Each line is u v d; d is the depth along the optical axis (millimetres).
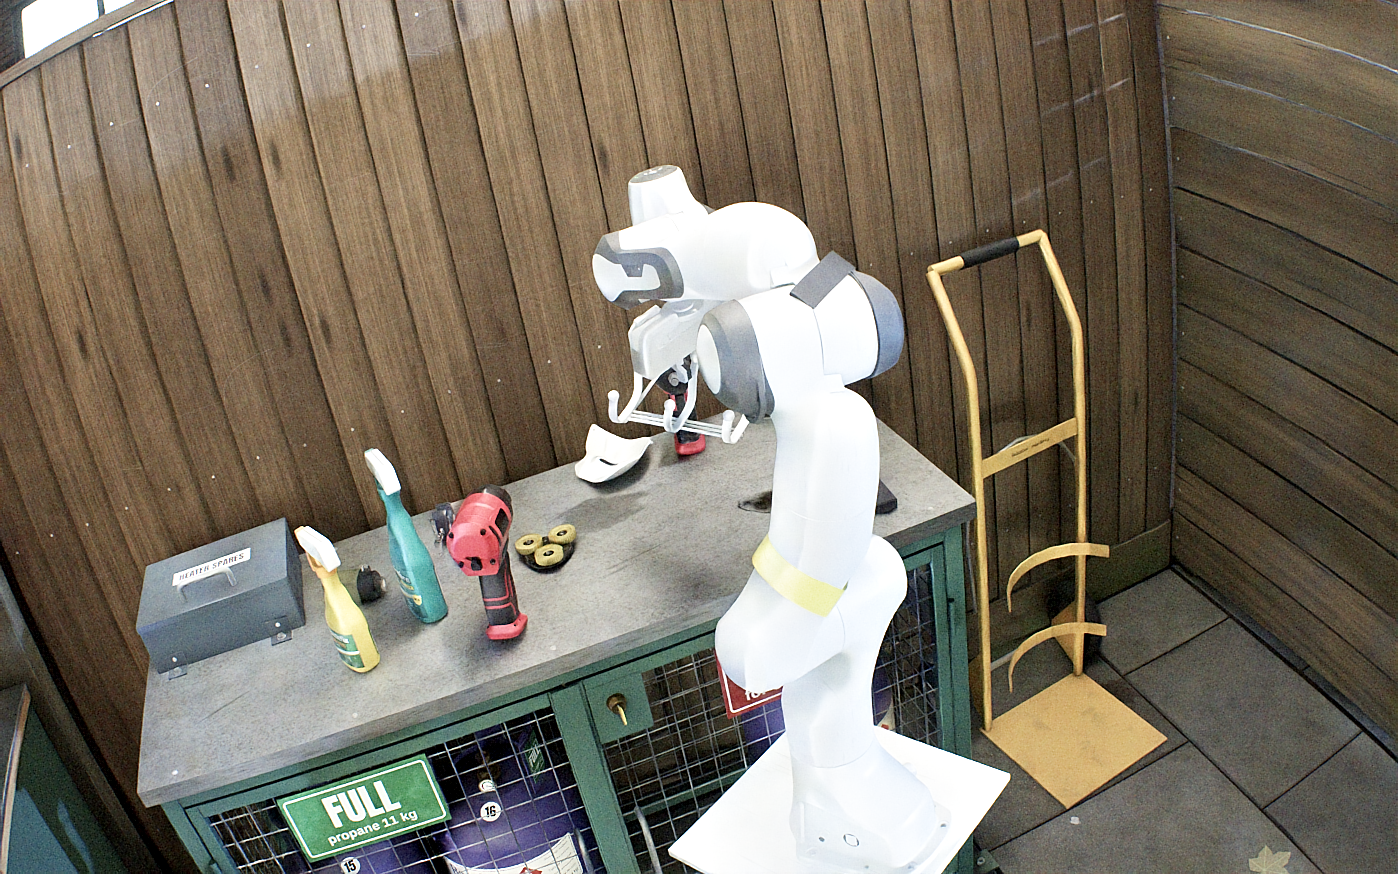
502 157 1993
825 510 1138
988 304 2484
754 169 2171
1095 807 2353
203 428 1973
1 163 1614
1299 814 2144
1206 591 2911
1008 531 2766
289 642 1791
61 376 1824
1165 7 2320
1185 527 2926
